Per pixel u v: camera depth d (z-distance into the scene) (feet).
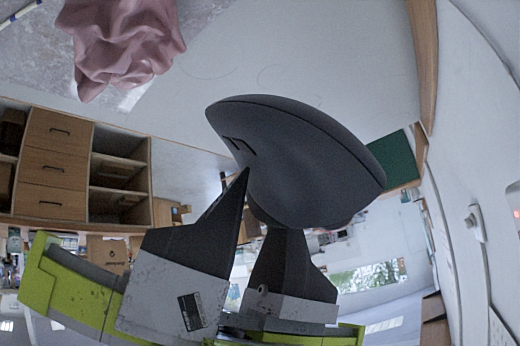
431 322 5.668
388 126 2.205
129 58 0.802
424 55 1.016
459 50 0.641
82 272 0.239
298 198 0.329
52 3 0.505
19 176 2.999
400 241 20.327
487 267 1.032
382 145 5.838
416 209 19.805
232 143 0.413
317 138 0.292
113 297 0.238
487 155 0.781
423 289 17.583
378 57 1.218
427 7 0.619
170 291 0.246
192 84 1.223
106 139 5.575
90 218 5.819
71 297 0.210
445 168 1.954
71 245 3.715
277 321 0.326
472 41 0.499
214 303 0.265
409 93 1.642
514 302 0.548
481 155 0.865
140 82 1.026
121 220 6.497
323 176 0.294
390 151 5.674
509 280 0.645
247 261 32.101
